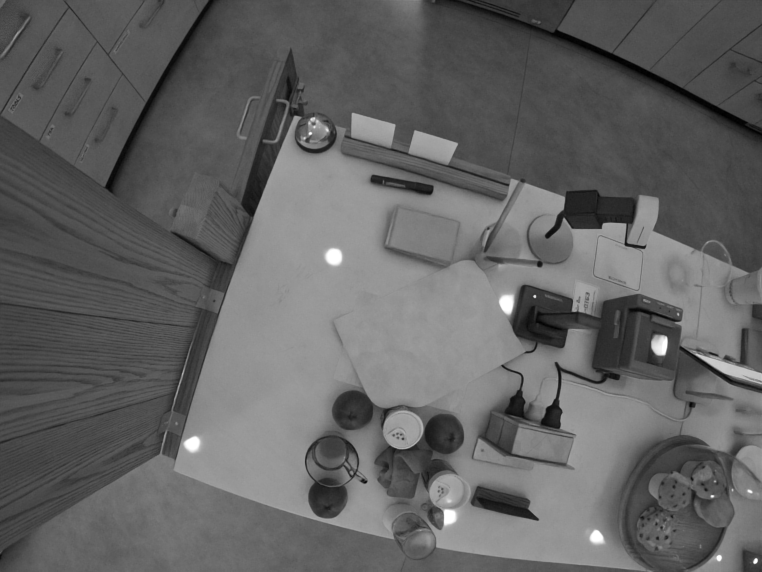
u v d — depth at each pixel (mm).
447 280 727
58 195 273
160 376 574
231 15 1901
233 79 1814
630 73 1989
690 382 707
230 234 655
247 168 866
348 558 1409
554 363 707
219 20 1891
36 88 1019
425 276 726
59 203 277
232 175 1710
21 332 263
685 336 733
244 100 1792
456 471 658
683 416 698
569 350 713
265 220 731
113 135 1509
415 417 583
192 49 1844
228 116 1770
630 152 1868
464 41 1938
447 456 663
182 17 1656
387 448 626
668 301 746
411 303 714
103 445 429
